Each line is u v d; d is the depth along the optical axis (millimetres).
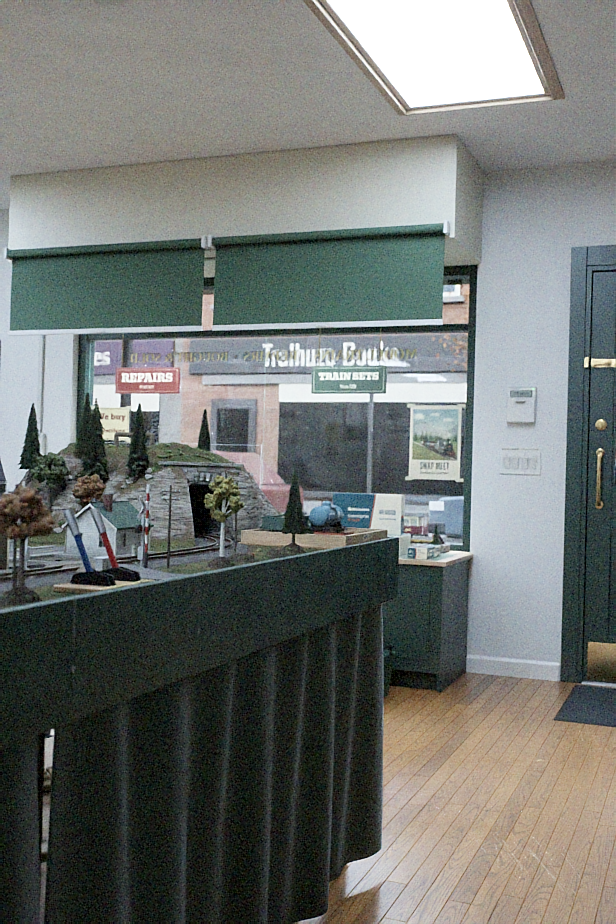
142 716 1565
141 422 2471
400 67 3992
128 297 5359
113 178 5431
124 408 6211
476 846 2822
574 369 5123
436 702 4574
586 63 3910
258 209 5118
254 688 1921
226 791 1867
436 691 4804
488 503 5286
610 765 3653
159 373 5775
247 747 1911
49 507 2483
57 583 1552
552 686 4995
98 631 1365
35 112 4637
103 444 2745
